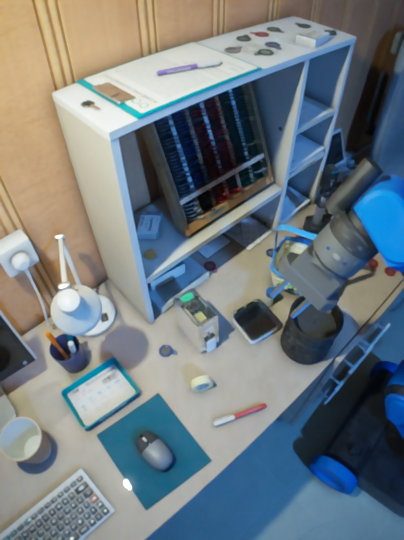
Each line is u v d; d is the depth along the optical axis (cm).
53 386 95.6
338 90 104.7
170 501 78.3
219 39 87.6
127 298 112.0
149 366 99.9
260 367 99.7
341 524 132.6
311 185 134.8
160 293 112.1
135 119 62.1
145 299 98.4
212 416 91.3
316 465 135.3
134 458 84.2
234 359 101.2
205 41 86.6
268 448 153.7
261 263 122.4
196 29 85.2
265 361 100.8
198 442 87.1
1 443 75.7
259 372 98.8
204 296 114.3
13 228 83.9
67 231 96.4
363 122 188.3
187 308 96.4
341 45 90.2
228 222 106.0
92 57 72.3
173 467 83.0
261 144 108.5
